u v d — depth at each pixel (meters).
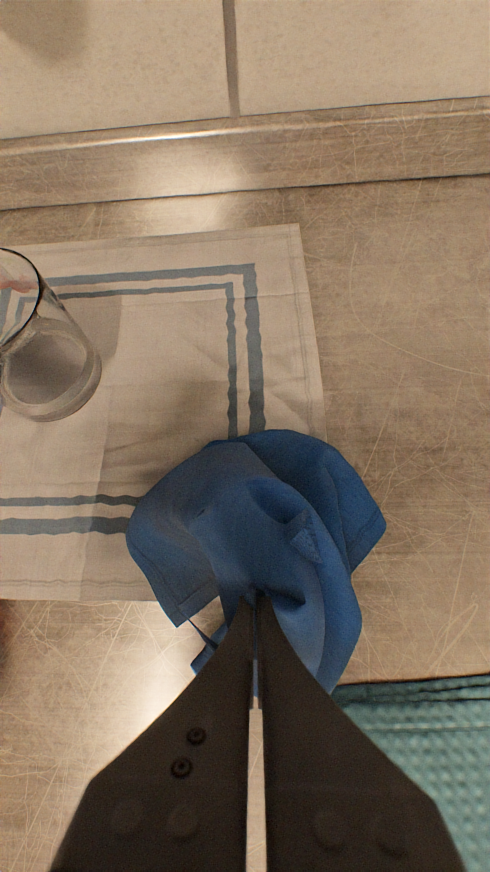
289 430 0.251
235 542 0.127
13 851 0.195
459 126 0.294
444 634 0.214
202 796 0.054
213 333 0.296
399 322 0.287
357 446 0.256
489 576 0.222
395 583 0.225
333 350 0.283
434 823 0.050
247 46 0.259
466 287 0.293
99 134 0.308
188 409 0.275
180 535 0.182
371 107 0.293
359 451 0.255
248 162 0.321
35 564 0.245
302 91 0.285
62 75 0.274
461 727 0.192
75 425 0.278
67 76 0.275
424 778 0.187
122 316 0.308
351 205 0.332
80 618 0.232
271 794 0.055
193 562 0.218
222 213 0.341
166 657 0.221
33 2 0.237
